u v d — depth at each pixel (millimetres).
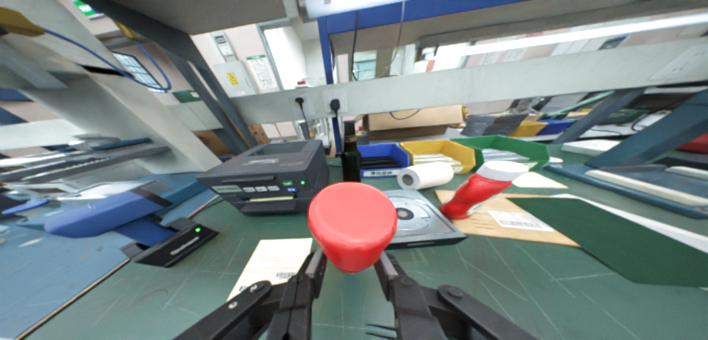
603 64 383
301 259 237
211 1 265
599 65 385
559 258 201
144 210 206
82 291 227
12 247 334
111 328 180
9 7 240
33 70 259
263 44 1755
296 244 264
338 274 211
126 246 234
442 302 57
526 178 378
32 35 241
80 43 303
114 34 1788
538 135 695
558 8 412
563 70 396
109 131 424
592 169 363
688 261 181
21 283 248
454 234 213
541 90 435
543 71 400
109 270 254
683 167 316
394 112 785
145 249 232
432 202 331
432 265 209
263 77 2027
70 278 248
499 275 190
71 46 293
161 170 556
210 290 208
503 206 293
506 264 201
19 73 264
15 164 397
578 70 395
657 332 136
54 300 217
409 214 259
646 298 157
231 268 235
